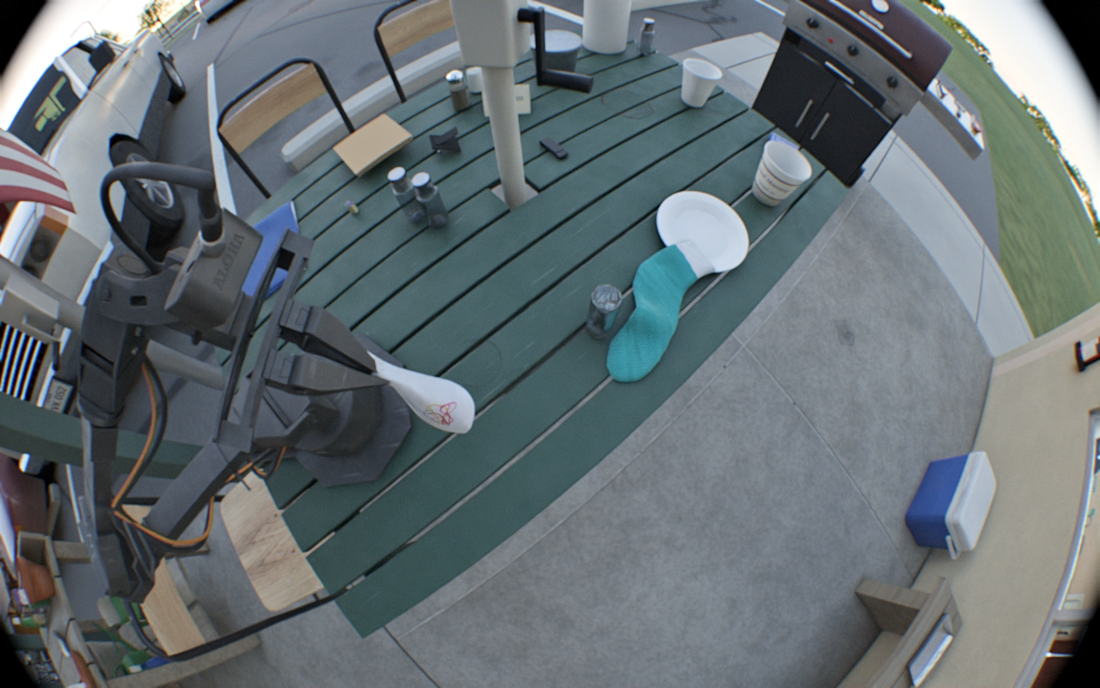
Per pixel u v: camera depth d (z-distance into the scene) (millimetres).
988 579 473
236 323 165
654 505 1094
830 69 922
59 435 292
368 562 403
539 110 629
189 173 70
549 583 1030
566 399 462
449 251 537
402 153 606
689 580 1011
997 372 1073
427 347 488
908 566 912
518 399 464
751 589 982
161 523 218
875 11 569
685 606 983
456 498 429
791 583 972
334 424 376
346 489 432
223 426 162
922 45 505
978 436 1025
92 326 109
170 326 152
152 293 130
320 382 208
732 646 919
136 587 154
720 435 1152
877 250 1373
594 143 595
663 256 500
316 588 628
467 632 979
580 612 996
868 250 1371
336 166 614
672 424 1170
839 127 1089
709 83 559
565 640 966
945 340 1214
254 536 659
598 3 573
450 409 325
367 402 418
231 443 163
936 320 1250
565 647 958
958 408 1101
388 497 429
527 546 1070
